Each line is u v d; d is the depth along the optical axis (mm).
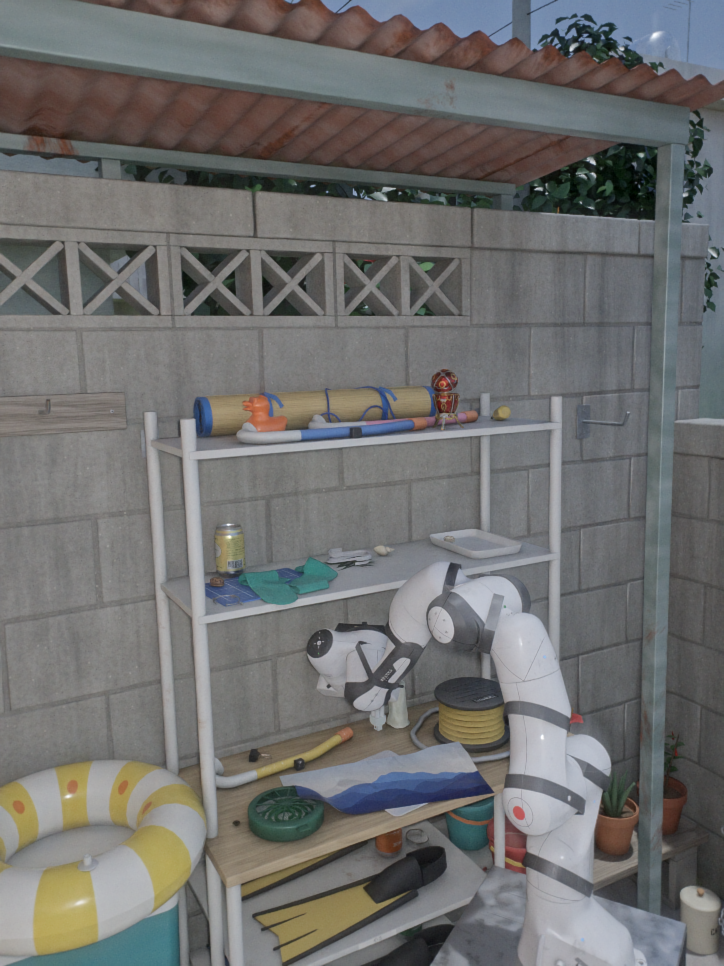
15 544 1687
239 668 1964
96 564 1775
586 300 2347
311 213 1893
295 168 1918
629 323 2444
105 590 1786
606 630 2552
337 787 1812
